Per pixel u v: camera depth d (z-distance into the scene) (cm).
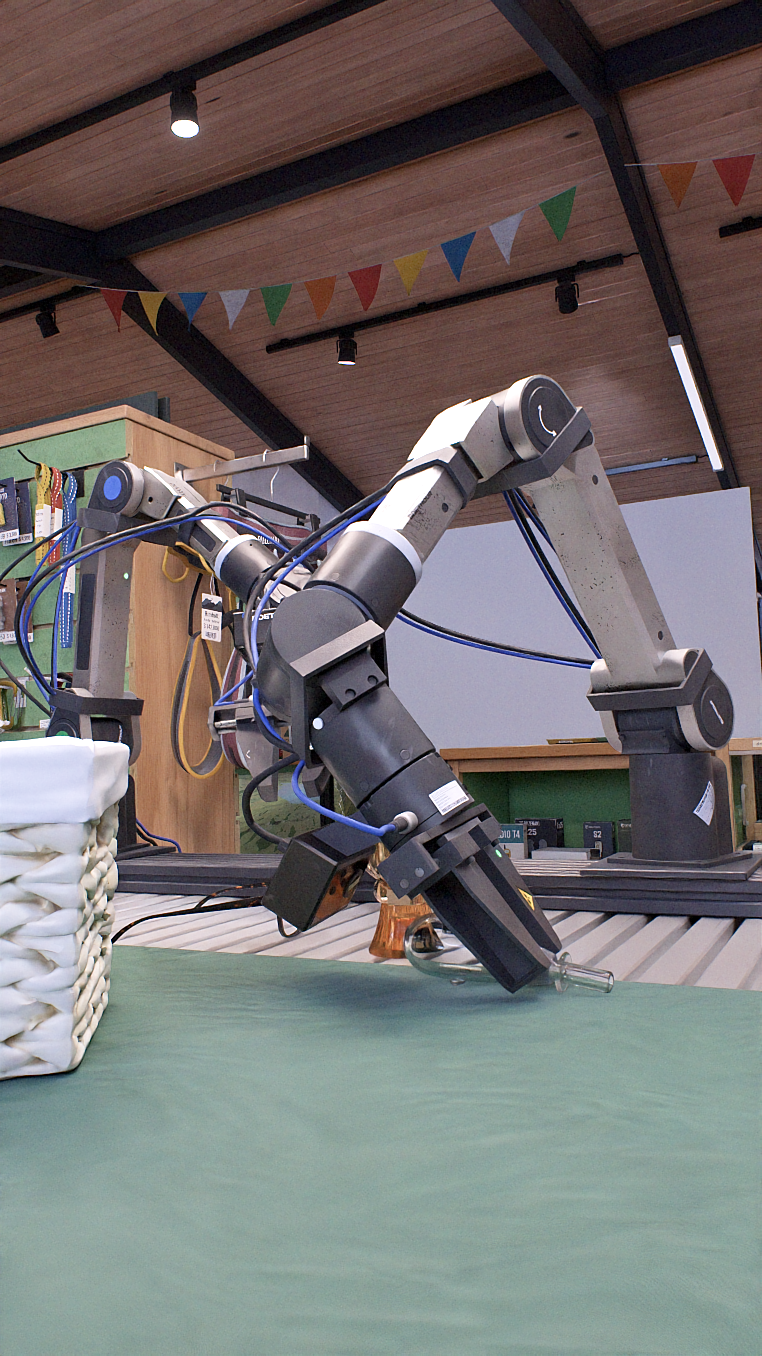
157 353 563.7
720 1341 22.1
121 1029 49.7
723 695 81.7
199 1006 53.8
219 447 213.7
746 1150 32.3
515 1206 28.9
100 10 283.9
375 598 59.7
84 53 306.3
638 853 82.3
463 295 492.7
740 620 365.1
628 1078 39.8
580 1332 22.6
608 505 76.7
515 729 401.8
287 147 405.8
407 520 63.0
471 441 66.7
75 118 346.0
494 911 52.0
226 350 555.4
